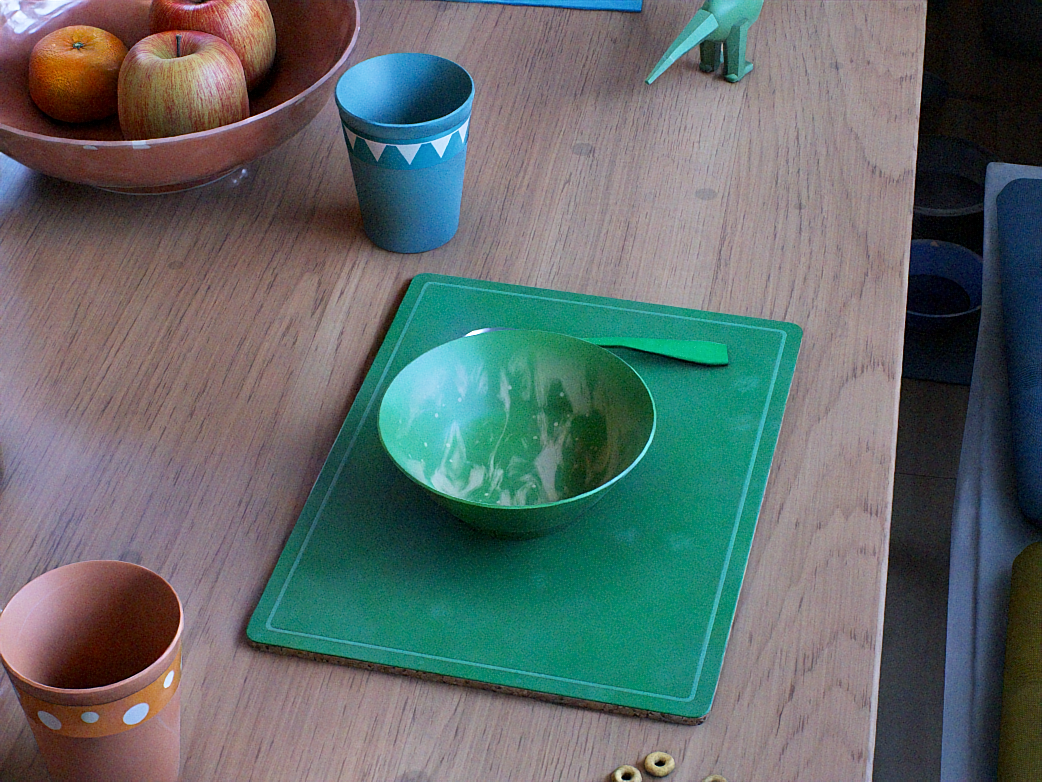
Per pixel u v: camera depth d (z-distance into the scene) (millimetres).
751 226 1288
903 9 1475
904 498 2225
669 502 1099
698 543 1077
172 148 1234
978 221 2529
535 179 1328
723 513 1093
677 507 1097
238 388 1182
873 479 1120
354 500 1104
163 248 1279
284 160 1347
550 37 1453
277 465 1134
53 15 1402
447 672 1014
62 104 1329
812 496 1111
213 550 1087
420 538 1082
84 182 1268
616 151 1350
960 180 2638
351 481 1114
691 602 1046
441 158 1229
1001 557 1523
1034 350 1632
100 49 1332
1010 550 1528
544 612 1042
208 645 1037
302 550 1077
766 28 1459
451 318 1215
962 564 1881
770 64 1424
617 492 1106
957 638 1846
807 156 1343
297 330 1219
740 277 1251
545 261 1265
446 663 1018
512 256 1269
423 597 1051
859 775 972
